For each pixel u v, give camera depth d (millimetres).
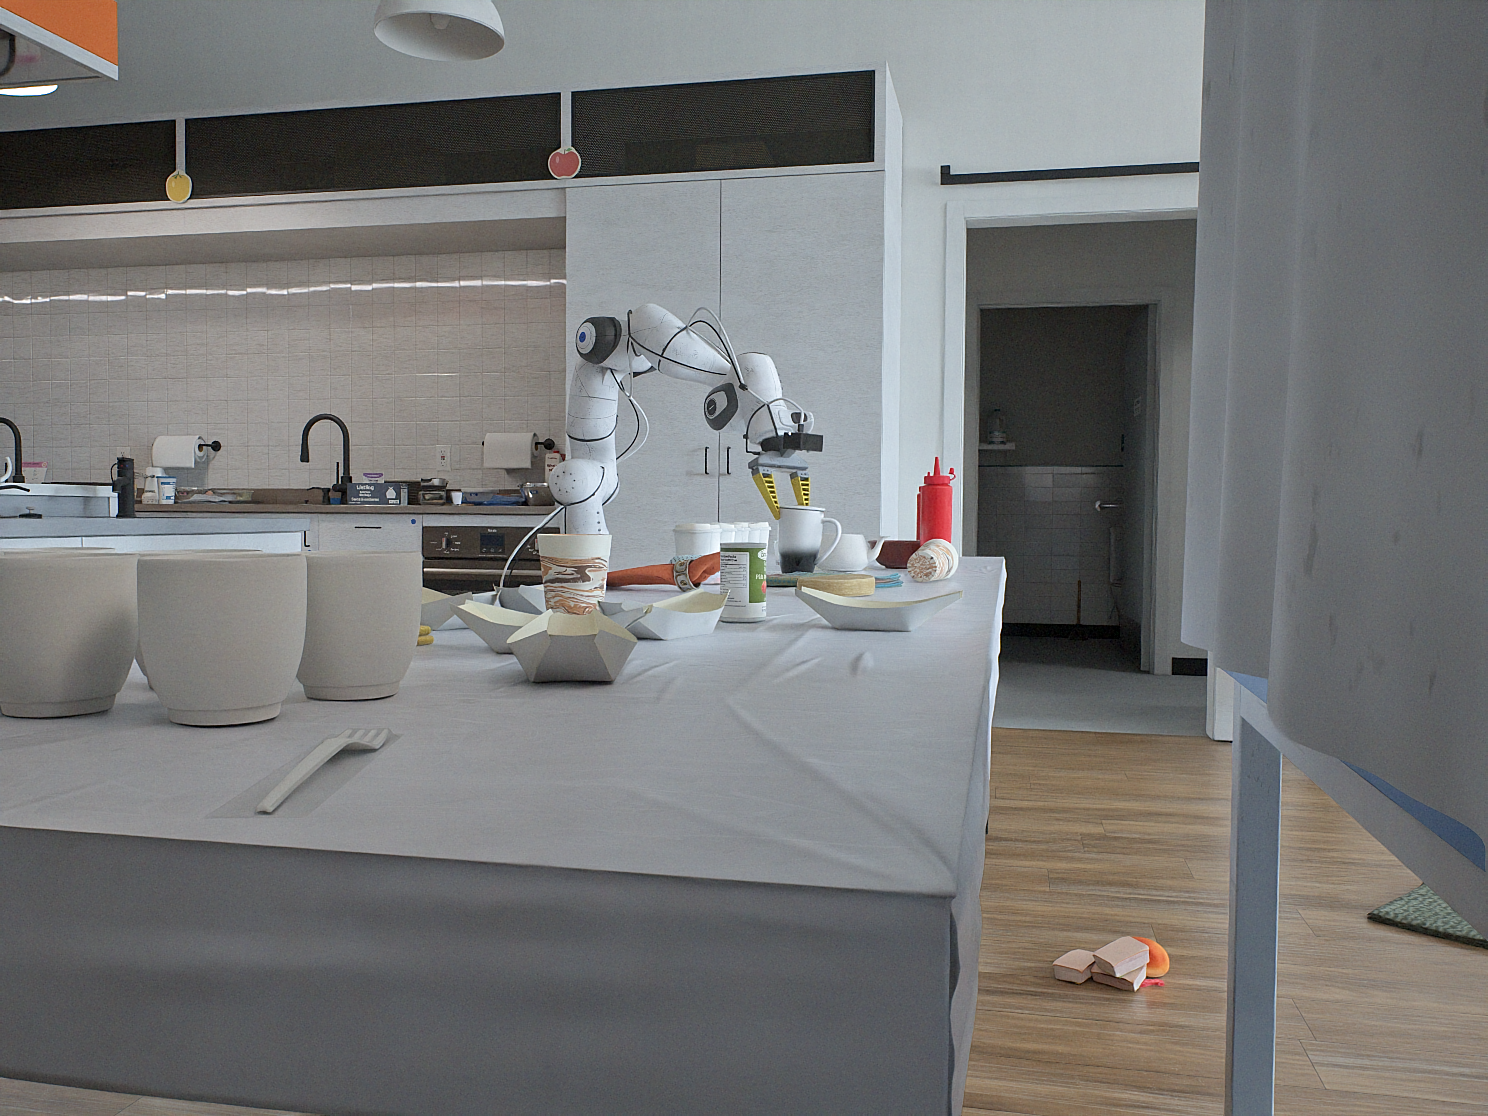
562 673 857
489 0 3754
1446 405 417
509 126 5021
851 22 5024
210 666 666
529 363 5377
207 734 664
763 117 4446
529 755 613
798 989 398
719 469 4522
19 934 465
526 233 5039
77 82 3383
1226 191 887
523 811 498
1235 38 870
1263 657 773
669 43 5192
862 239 4378
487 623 1047
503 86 5359
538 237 5110
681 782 554
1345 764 621
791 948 400
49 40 3125
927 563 2221
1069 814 3589
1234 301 800
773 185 4441
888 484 4640
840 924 396
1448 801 417
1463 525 407
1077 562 8811
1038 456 8851
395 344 5513
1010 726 5087
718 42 5146
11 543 2350
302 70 5565
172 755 606
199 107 5685
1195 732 4979
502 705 771
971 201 4932
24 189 5132
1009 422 8887
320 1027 437
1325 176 522
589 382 2704
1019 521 8889
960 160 4948
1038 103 4875
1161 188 4786
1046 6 4856
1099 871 3014
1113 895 2823
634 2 5219
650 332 2547
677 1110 410
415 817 487
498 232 5025
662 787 542
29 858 466
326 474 5609
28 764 582
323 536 4903
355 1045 434
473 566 4757
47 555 768
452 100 4698
